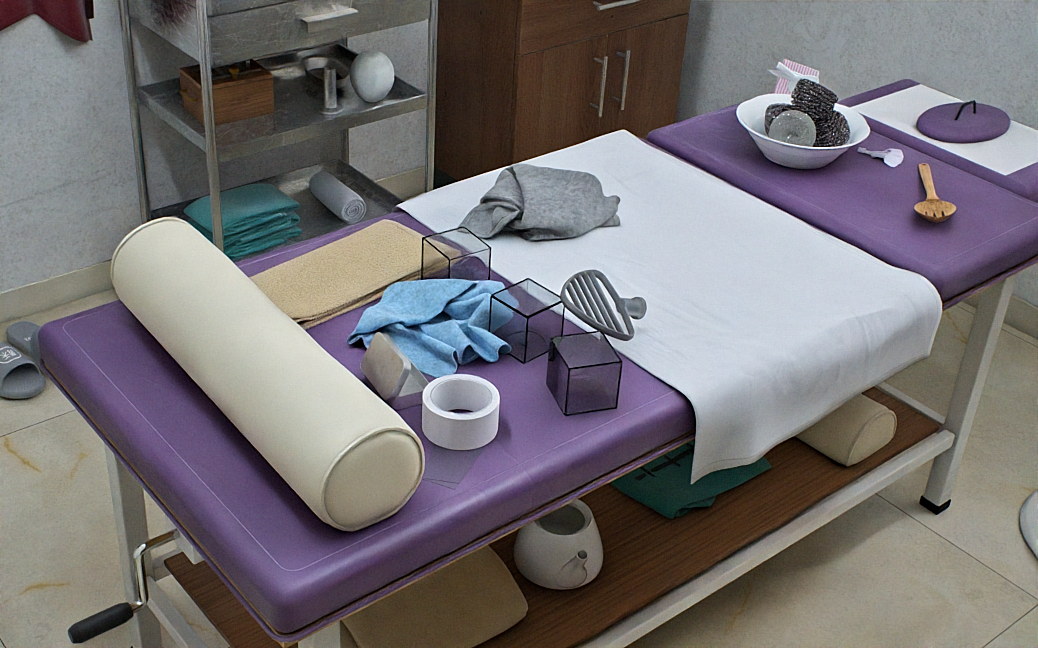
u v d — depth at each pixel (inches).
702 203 90.19
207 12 102.59
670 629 93.16
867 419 95.56
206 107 106.10
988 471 110.36
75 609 91.99
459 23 135.56
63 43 113.91
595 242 84.78
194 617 91.90
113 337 73.01
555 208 84.59
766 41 144.24
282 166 134.89
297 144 134.86
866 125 96.43
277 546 59.41
